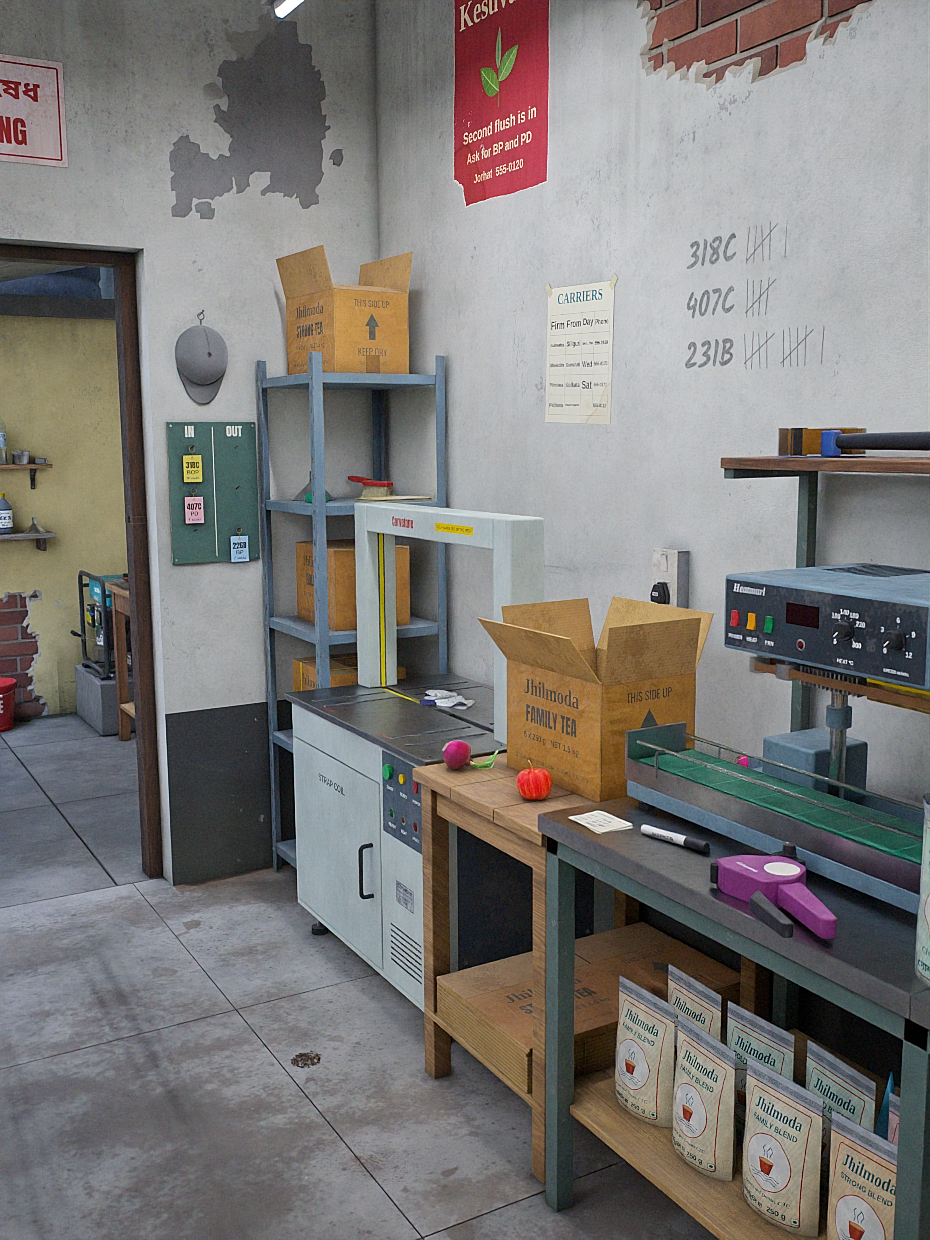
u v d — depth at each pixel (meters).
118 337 3.902
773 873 1.812
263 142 3.887
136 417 3.903
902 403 2.279
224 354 3.842
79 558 6.541
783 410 2.547
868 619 1.758
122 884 4.070
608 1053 2.542
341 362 3.647
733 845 2.066
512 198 3.387
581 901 3.099
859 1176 1.809
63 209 3.609
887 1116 2.160
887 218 2.275
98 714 6.111
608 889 3.141
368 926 3.208
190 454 3.883
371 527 3.509
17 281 6.475
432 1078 2.824
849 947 1.652
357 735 3.130
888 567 2.100
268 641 4.054
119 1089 2.786
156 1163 2.500
